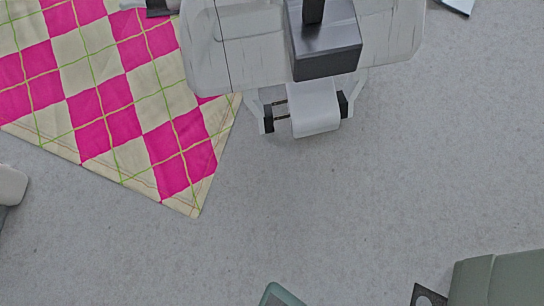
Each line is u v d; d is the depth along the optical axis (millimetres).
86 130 365
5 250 341
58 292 330
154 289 328
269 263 330
